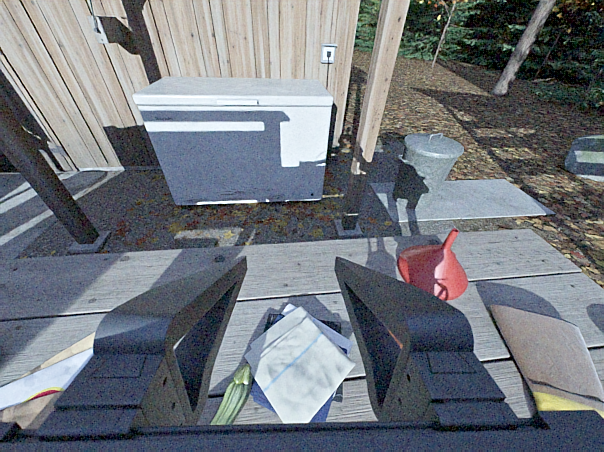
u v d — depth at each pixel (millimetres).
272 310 438
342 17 1806
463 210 2054
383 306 83
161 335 65
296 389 332
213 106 1487
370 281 100
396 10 981
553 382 344
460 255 562
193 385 90
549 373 352
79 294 449
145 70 1887
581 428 54
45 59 1762
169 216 1866
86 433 50
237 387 315
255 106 1520
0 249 1556
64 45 1736
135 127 2132
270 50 1899
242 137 1627
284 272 505
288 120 1590
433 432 53
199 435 53
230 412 303
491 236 617
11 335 389
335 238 1745
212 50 1843
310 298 460
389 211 2005
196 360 94
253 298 458
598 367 383
